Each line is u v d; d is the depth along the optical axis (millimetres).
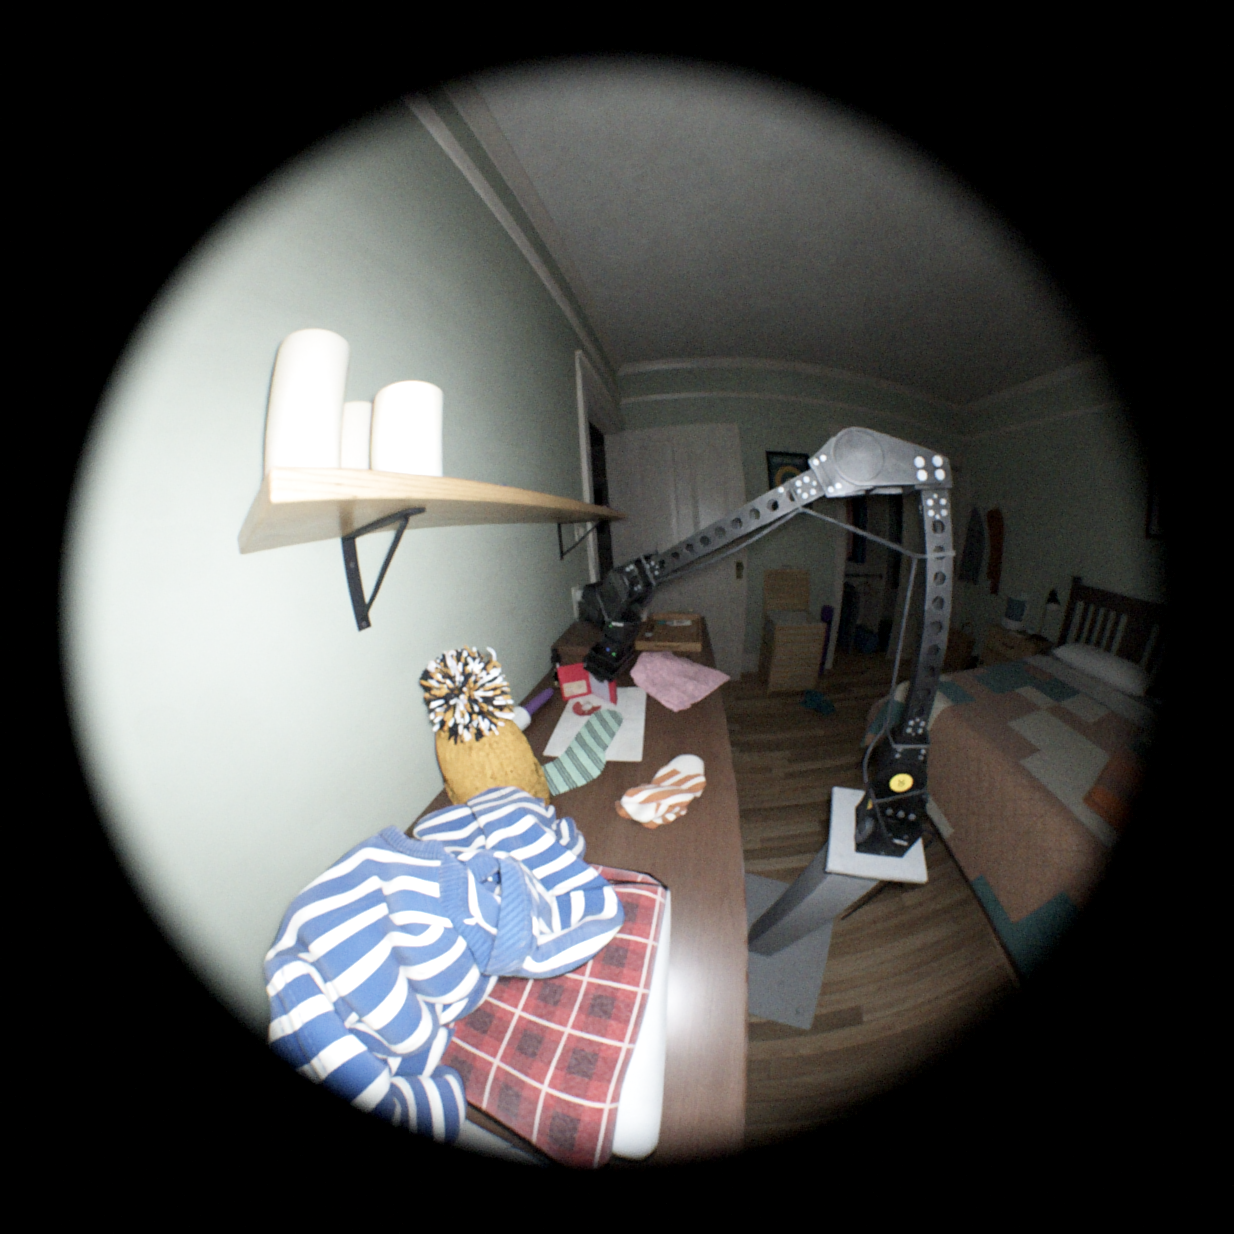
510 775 292
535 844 184
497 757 292
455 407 417
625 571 467
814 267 527
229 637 109
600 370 1399
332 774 204
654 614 1189
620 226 496
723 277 769
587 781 403
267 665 150
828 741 1330
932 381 942
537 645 804
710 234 502
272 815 109
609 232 528
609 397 1510
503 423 583
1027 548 716
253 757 112
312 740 190
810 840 782
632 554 2173
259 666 141
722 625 2122
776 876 679
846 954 285
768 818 965
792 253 492
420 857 113
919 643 206
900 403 1302
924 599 193
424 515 272
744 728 1637
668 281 852
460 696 276
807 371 1486
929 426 1246
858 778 995
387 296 180
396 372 264
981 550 1202
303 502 93
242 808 80
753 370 1625
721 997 89
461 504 260
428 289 240
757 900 600
